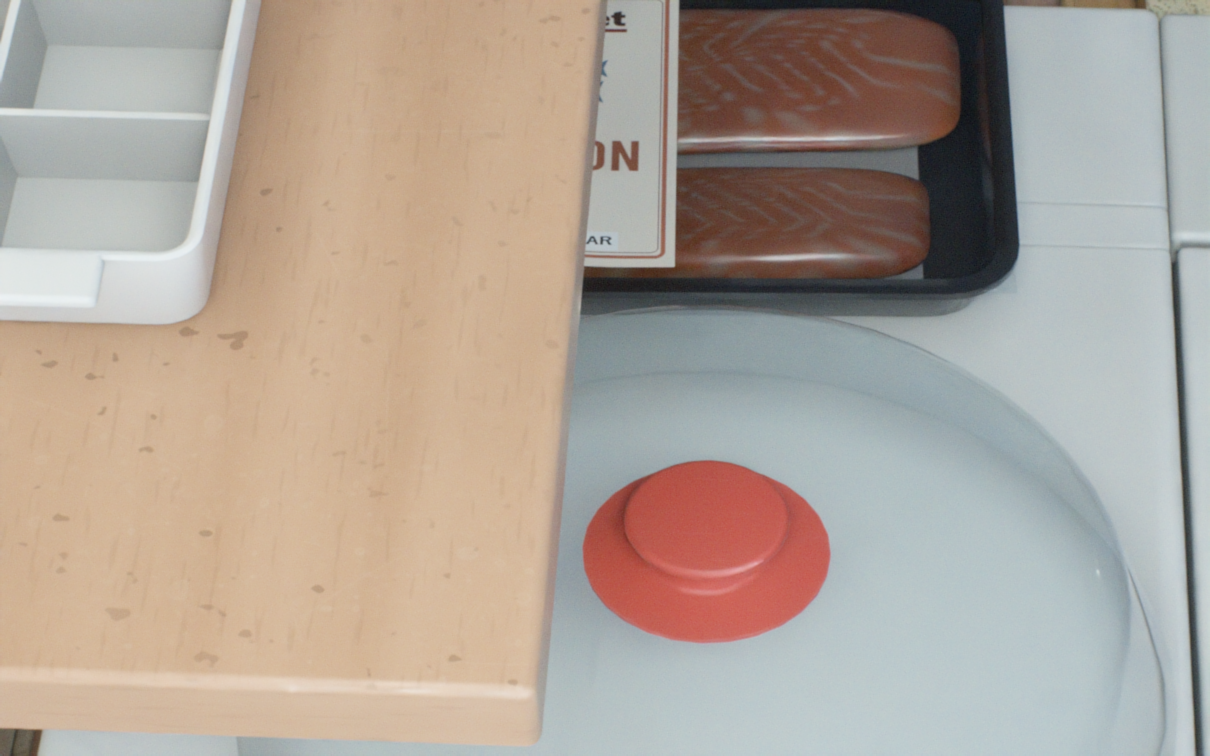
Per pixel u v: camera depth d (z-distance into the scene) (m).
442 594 0.629
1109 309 1.056
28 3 0.699
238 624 0.626
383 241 0.682
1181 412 1.045
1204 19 1.134
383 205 0.688
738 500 0.874
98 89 0.706
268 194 0.691
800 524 0.894
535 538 0.636
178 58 0.711
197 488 0.645
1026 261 1.068
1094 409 1.031
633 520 0.872
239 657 0.621
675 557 0.864
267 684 0.618
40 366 0.664
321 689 0.618
